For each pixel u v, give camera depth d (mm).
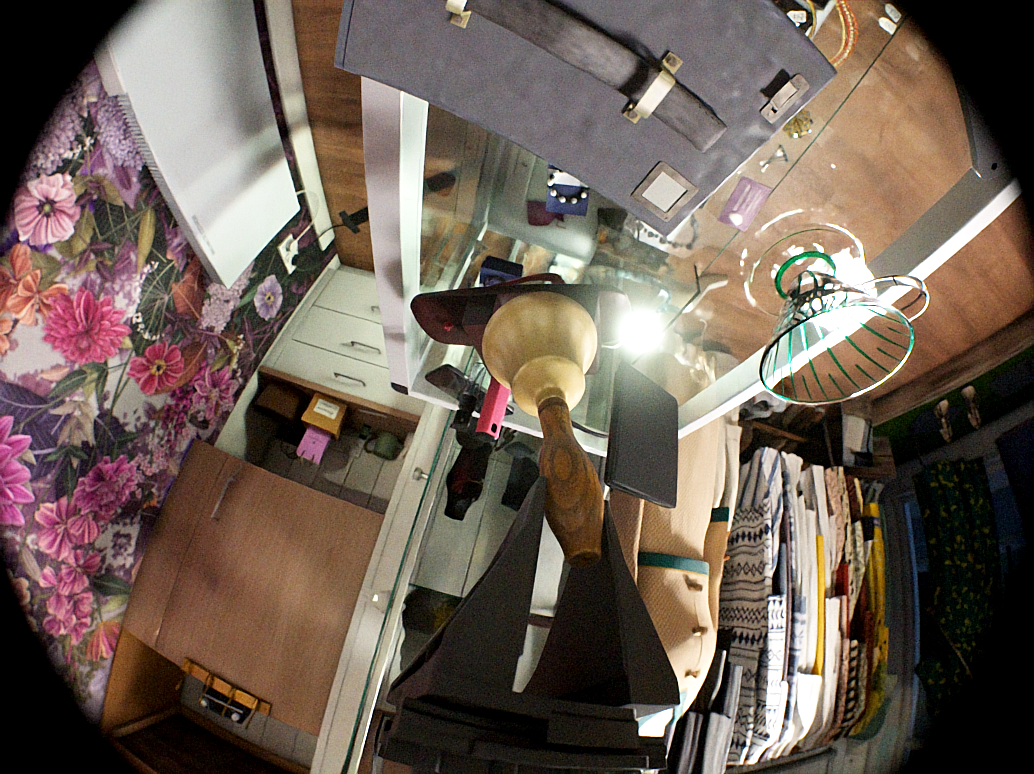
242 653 715
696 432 837
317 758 617
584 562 118
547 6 68
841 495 1256
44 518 403
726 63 73
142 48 311
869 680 817
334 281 1535
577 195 489
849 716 747
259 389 1293
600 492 134
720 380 461
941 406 1168
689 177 109
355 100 934
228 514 889
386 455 1439
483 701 66
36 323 359
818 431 1866
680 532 731
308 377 1291
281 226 1027
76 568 486
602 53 76
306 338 1369
